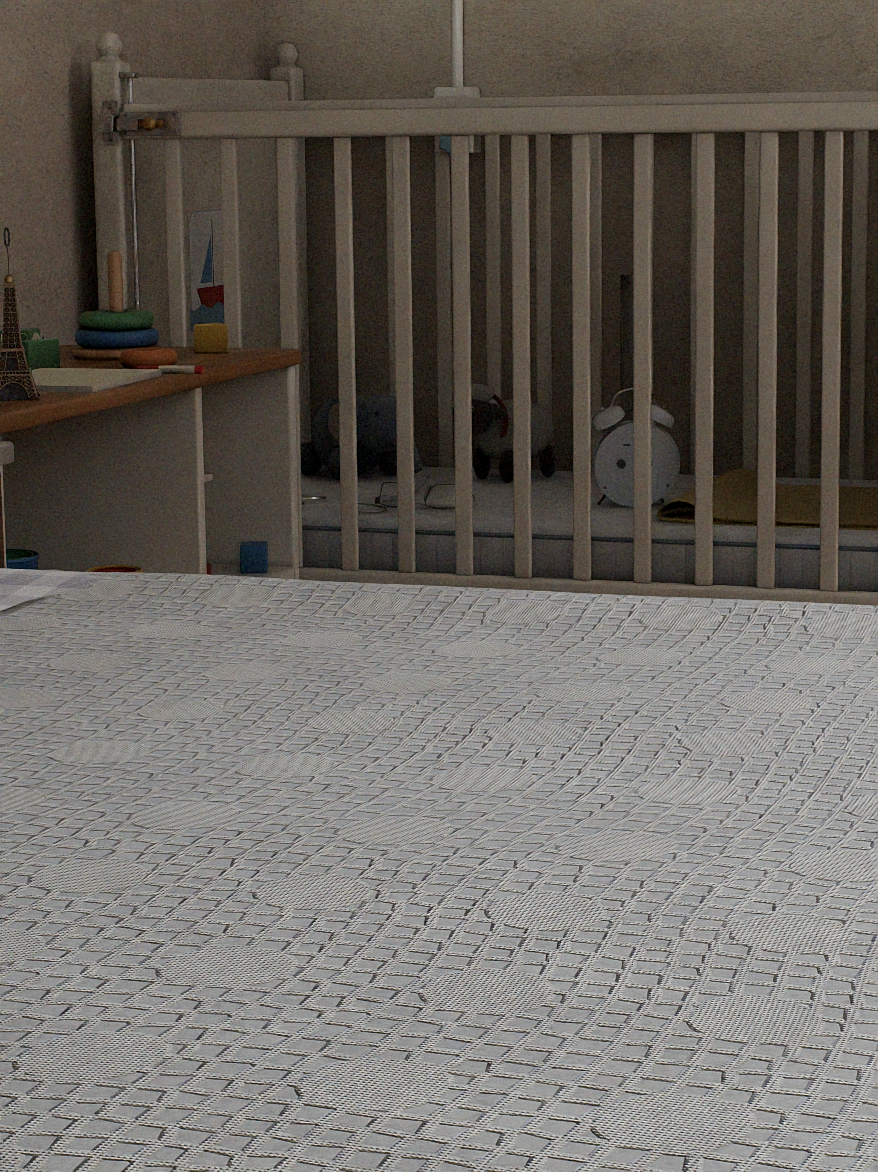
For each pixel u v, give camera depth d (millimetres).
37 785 1399
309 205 4198
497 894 1191
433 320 4163
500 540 3492
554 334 4104
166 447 3173
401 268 3441
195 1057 988
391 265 4109
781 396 4006
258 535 3464
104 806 1354
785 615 1809
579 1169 878
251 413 3439
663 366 4057
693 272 3958
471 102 3367
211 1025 1023
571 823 1310
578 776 1403
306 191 4196
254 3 4130
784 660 1694
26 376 2820
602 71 4013
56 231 3539
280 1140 907
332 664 1702
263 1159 890
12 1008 1046
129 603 1915
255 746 1480
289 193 3474
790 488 3769
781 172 3951
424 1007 1041
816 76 3912
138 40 3749
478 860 1246
